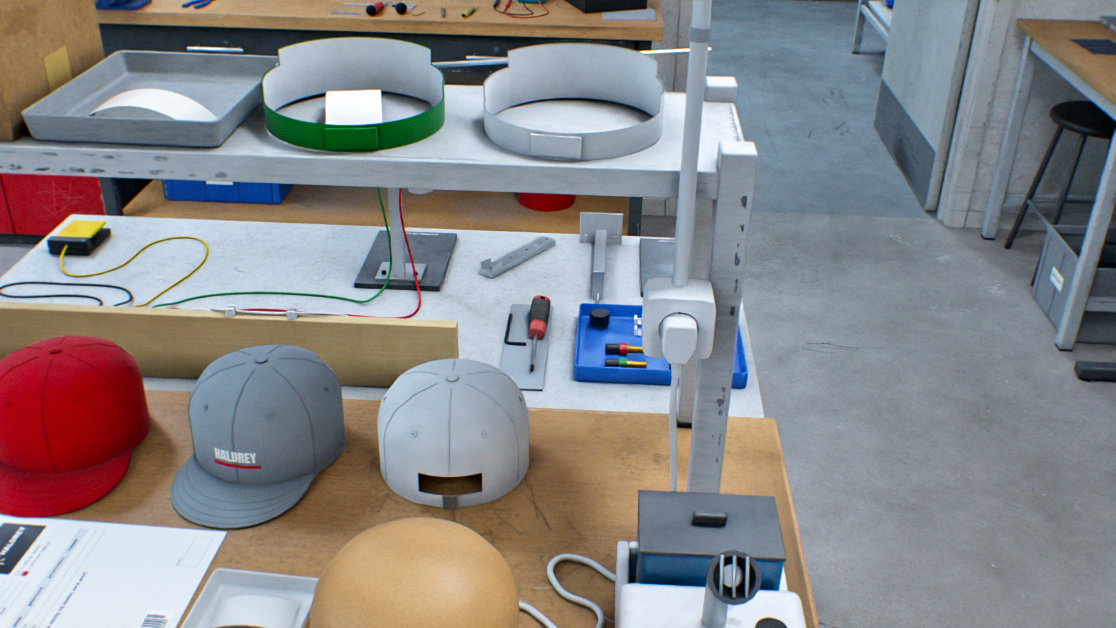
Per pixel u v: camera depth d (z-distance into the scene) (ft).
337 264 6.413
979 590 7.817
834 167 15.126
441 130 3.676
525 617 3.714
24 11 3.535
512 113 3.844
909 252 12.754
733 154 3.350
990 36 12.244
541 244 6.620
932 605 7.677
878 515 8.534
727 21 22.256
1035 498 8.754
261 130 3.647
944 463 9.146
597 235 6.619
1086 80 10.212
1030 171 13.047
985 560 8.097
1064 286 11.005
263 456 4.217
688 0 12.240
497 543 4.043
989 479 8.963
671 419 3.608
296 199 12.185
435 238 6.675
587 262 6.492
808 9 23.287
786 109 17.327
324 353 5.176
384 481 4.356
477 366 4.386
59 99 3.684
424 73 3.871
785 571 3.936
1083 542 8.293
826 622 7.516
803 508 8.595
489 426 4.139
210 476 4.311
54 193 12.041
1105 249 11.529
